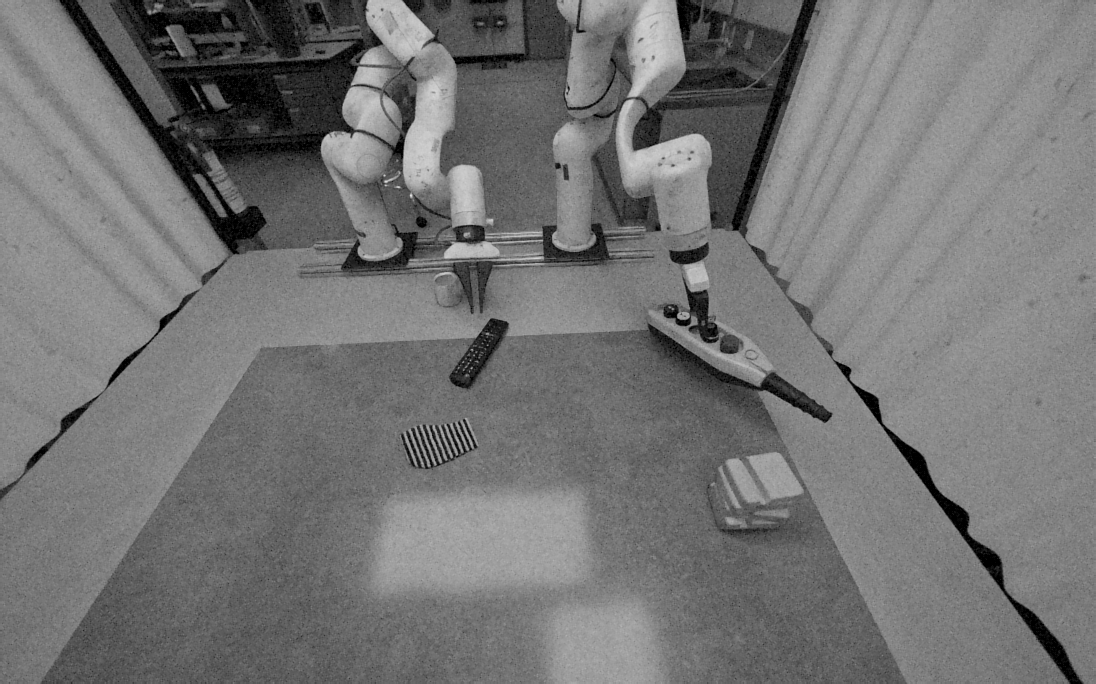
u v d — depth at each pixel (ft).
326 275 3.686
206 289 3.631
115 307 2.936
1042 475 1.700
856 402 2.518
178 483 2.282
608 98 2.933
